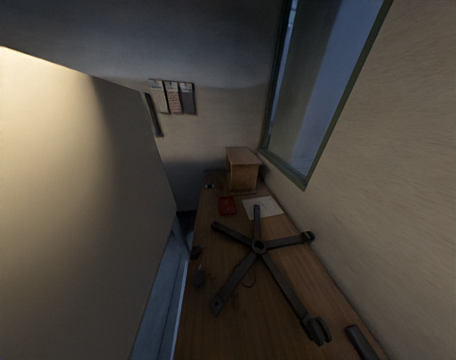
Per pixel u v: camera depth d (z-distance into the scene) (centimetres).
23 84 13.7
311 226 61.7
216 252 57.1
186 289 44.2
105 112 24.8
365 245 38.5
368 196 37.3
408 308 29.6
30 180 13.9
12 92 12.9
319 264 54.3
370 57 34.8
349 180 42.7
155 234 42.1
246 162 84.7
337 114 47.4
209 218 75.8
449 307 24.0
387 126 32.2
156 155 47.2
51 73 16.3
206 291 44.0
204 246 57.3
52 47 70.1
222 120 112.9
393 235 32.0
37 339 13.4
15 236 12.5
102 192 23.1
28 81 14.1
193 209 169.9
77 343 17.1
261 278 48.6
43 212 14.8
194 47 82.5
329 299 43.5
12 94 12.9
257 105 111.6
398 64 29.5
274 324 37.5
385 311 34.0
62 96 17.5
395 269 31.7
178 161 126.5
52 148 16.0
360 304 40.3
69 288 16.7
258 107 112.7
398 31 29.1
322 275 50.4
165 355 66.5
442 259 24.7
